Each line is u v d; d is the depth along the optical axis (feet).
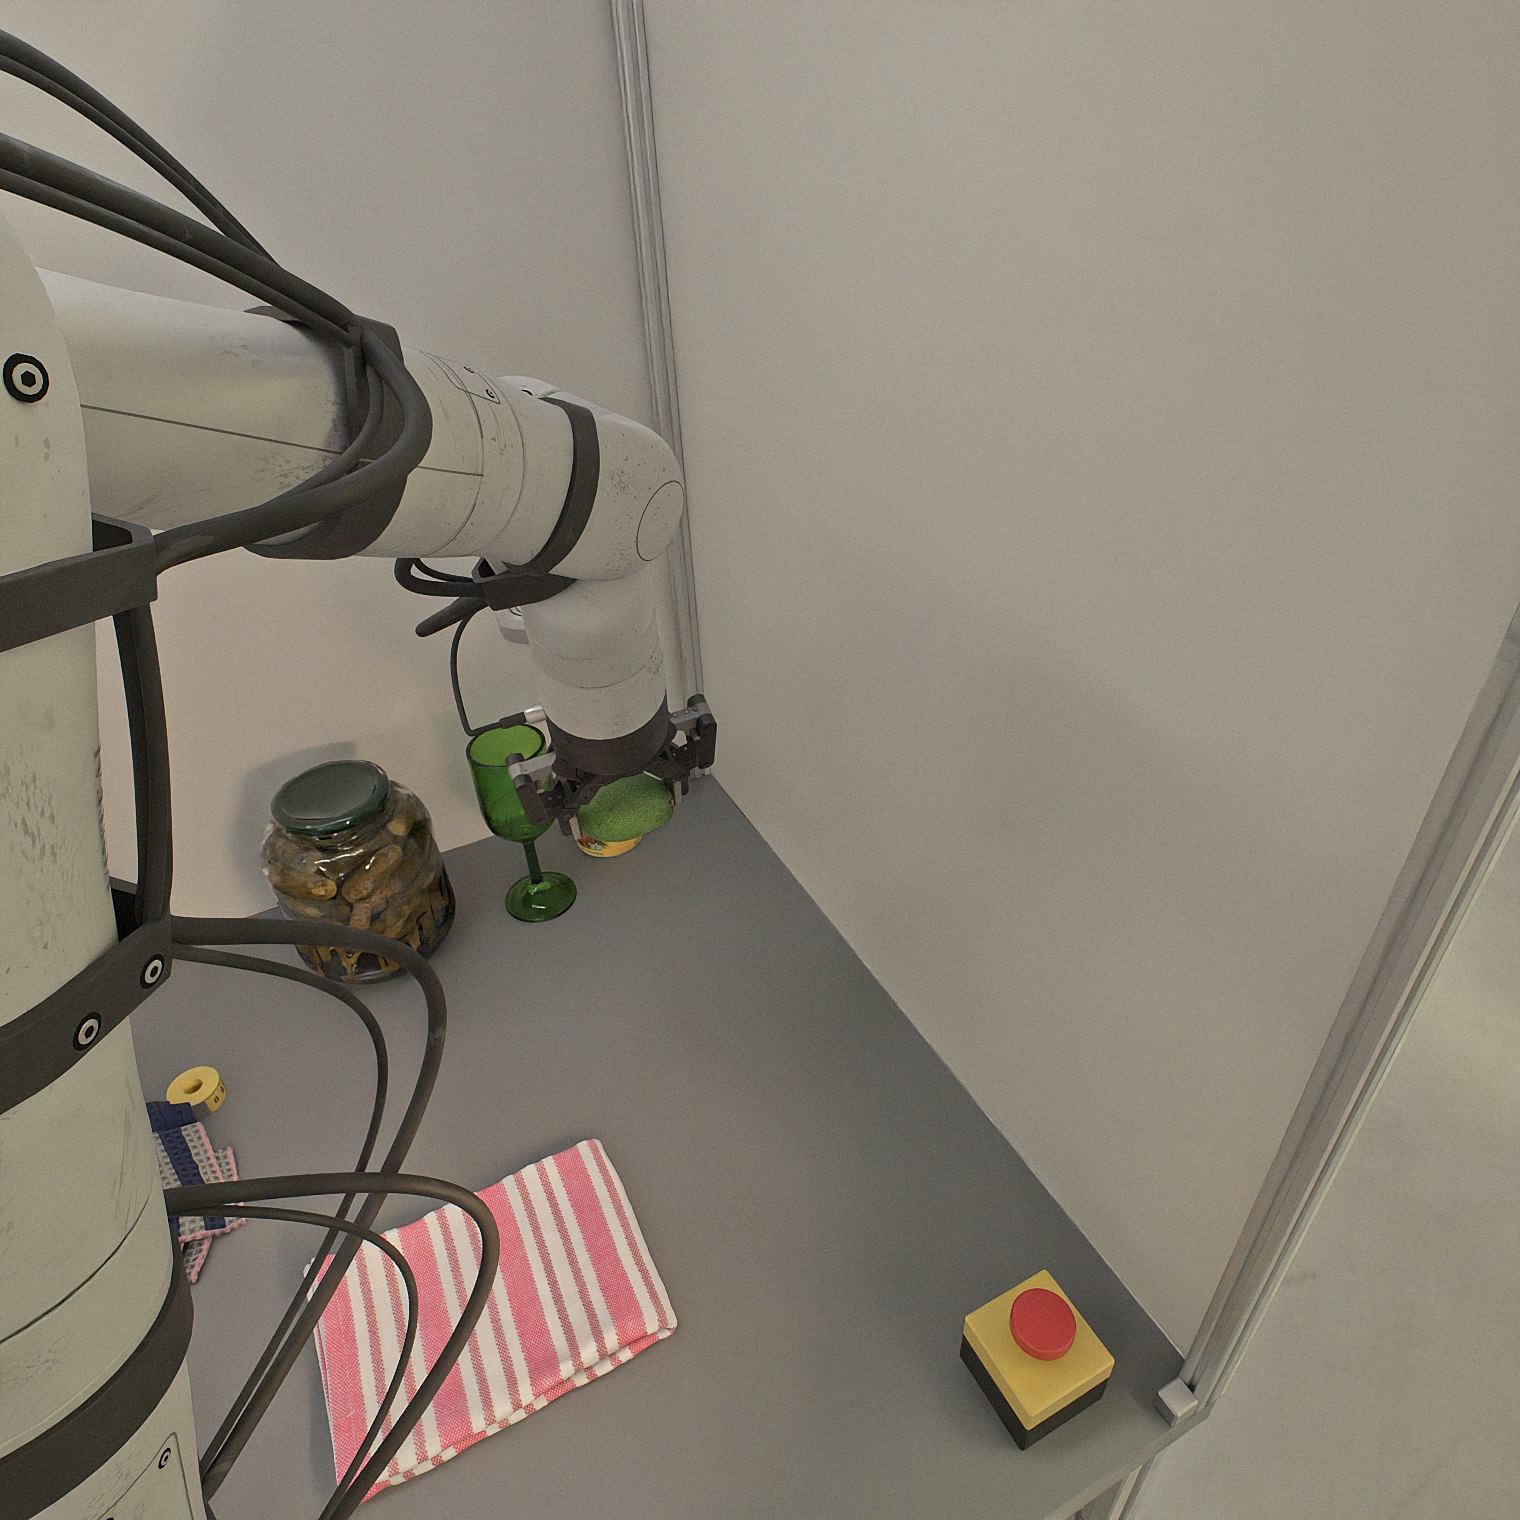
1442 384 1.173
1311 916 1.580
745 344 2.704
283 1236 2.591
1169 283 1.463
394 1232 2.494
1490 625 1.207
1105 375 1.622
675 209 2.836
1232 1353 2.072
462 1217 2.555
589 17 2.656
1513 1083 5.470
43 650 0.621
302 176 2.547
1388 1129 5.277
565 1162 2.653
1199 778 1.704
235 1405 1.227
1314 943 1.591
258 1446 2.206
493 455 1.133
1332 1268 4.713
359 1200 2.664
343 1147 2.793
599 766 2.022
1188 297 1.441
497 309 2.914
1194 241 1.406
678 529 3.489
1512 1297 4.580
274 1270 2.521
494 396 1.161
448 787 3.650
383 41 2.485
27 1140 0.700
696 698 2.224
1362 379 1.255
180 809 3.235
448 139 2.650
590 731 1.906
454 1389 2.246
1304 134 1.228
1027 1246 2.499
